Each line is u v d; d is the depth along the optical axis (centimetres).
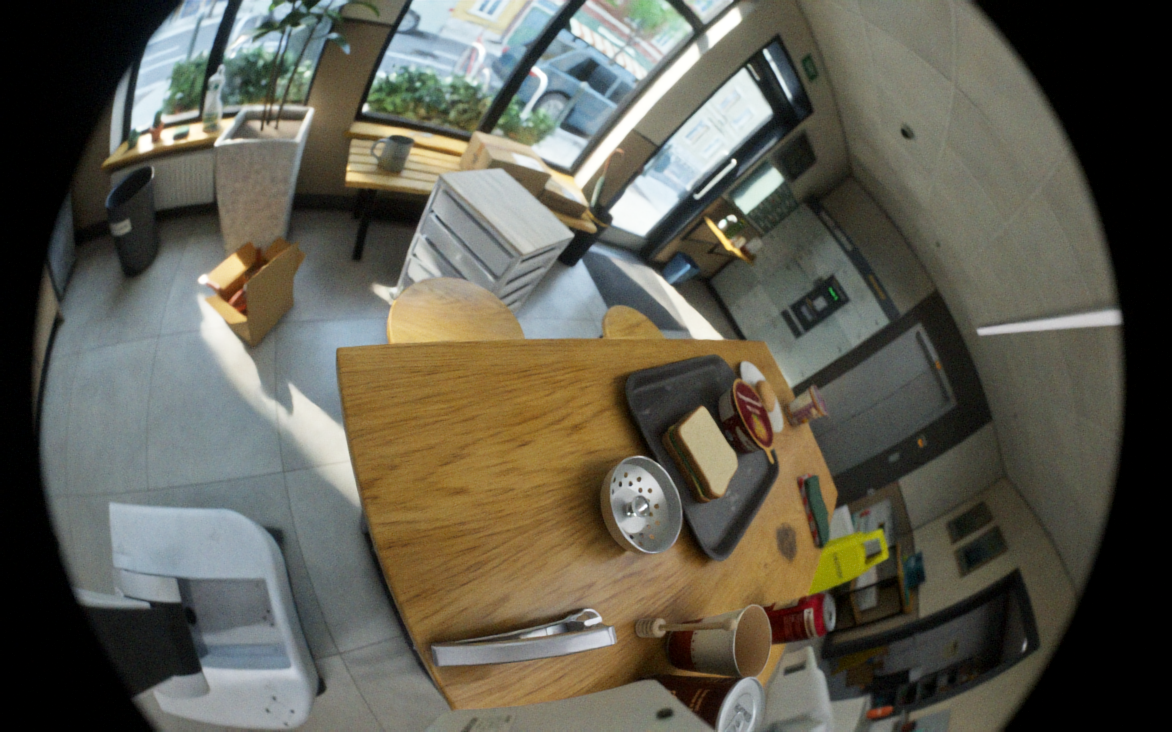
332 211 136.7
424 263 119.9
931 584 158.7
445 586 21.5
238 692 21.0
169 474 48.6
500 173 119.1
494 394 33.2
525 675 20.5
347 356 25.4
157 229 58.0
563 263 236.5
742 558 43.4
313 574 71.9
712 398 59.8
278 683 29.8
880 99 107.3
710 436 46.5
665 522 34.7
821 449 373.3
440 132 142.9
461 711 8.0
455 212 101.8
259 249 82.1
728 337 374.8
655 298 299.2
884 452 299.5
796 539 56.8
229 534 40.2
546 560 27.5
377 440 24.0
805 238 314.0
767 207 261.1
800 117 189.8
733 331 399.4
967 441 210.1
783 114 198.5
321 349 107.7
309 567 72.2
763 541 48.9
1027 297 63.1
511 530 27.1
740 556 43.3
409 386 28.0
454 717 7.3
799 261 321.3
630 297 270.3
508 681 19.5
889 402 302.1
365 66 80.7
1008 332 102.8
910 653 213.6
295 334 102.4
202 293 76.4
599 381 43.6
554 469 33.0
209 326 76.3
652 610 30.5
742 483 52.4
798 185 282.7
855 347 291.1
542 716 7.4
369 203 112.3
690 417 45.7
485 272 109.5
